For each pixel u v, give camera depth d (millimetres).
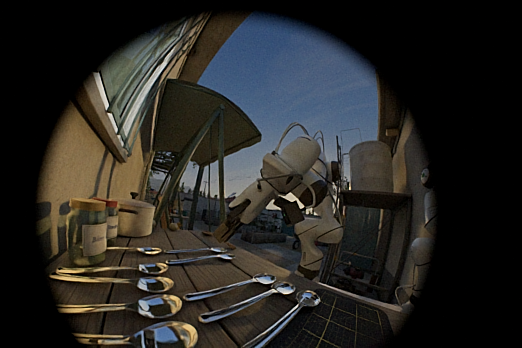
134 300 124
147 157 1679
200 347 91
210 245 496
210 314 138
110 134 233
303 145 253
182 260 288
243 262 378
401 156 831
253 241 4061
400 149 824
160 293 159
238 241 4041
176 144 1767
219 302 178
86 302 76
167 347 78
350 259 2506
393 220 1210
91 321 60
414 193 596
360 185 1270
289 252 3583
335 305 172
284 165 214
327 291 227
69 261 113
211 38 644
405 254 666
